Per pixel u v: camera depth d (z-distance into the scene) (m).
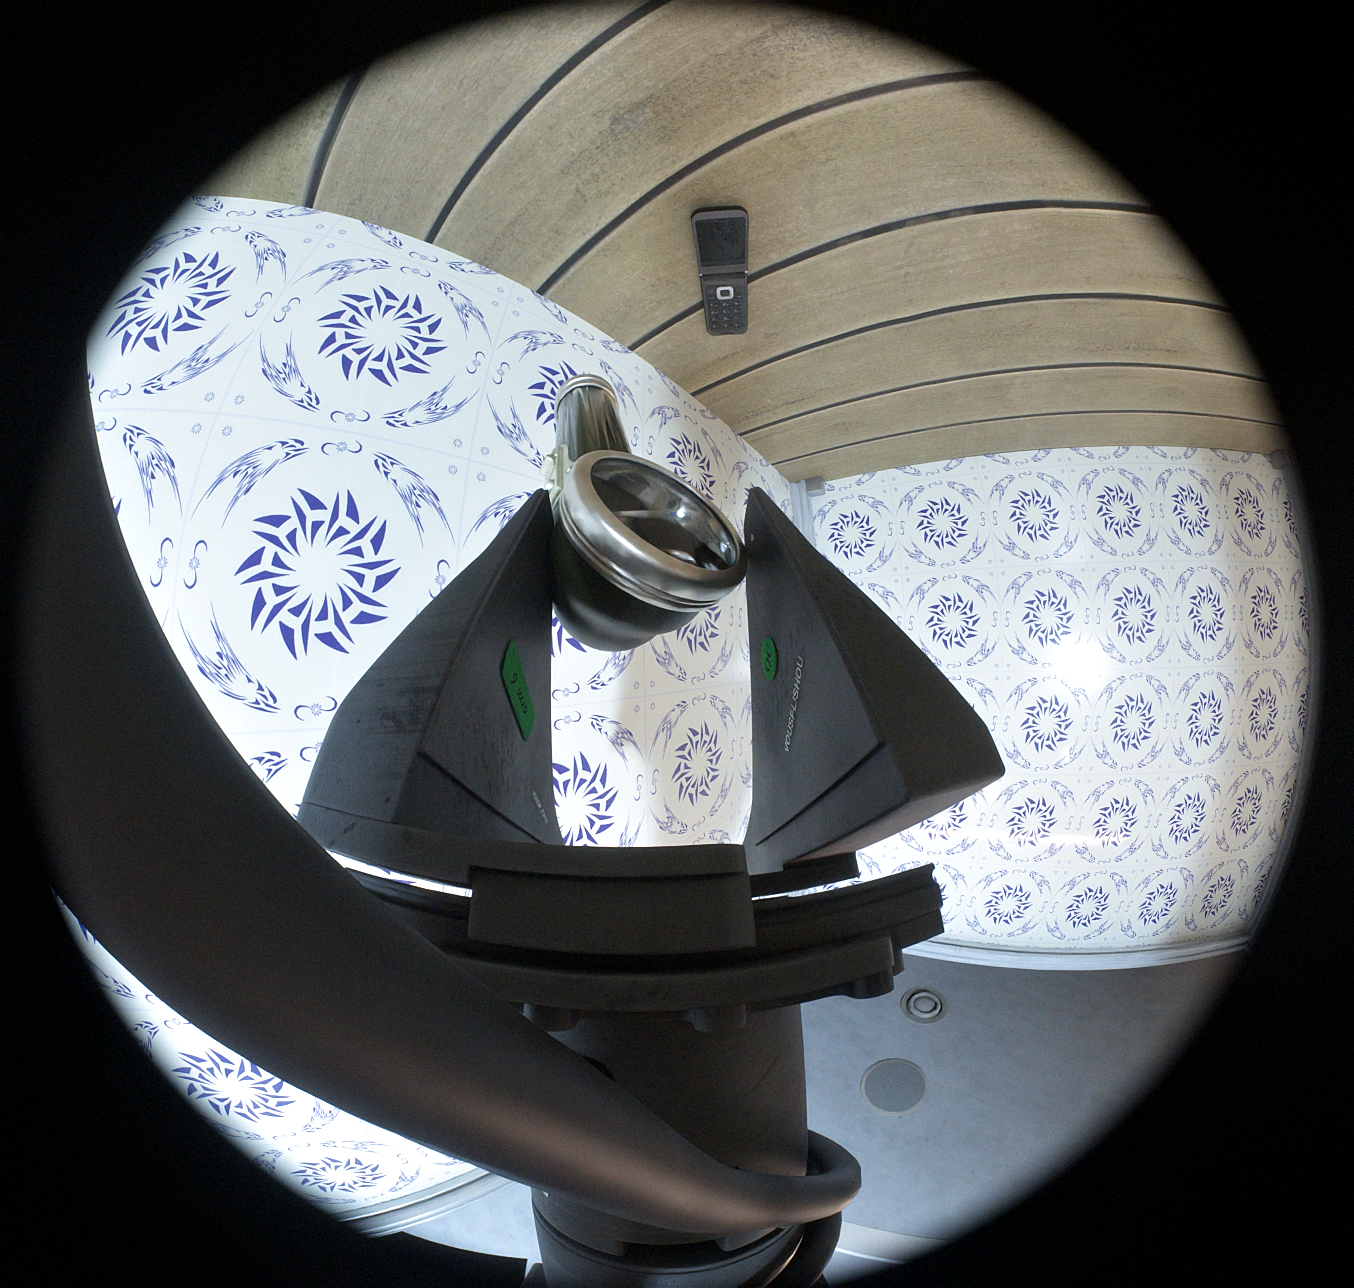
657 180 0.117
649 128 0.075
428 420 0.169
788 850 0.073
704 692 0.382
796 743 0.067
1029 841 0.355
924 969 0.939
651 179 0.116
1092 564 0.305
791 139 0.074
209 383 0.061
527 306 0.209
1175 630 0.203
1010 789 0.391
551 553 0.082
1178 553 0.188
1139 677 0.252
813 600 0.058
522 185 0.107
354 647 0.148
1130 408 0.163
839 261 0.172
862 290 0.196
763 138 0.077
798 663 0.065
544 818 0.085
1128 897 0.199
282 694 0.117
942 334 0.217
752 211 0.139
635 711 0.304
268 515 0.107
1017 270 0.108
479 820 0.054
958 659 0.461
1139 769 0.238
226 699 0.093
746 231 0.147
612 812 0.281
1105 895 0.233
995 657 0.421
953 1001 0.719
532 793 0.078
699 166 0.104
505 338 0.200
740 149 0.088
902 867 0.494
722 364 0.324
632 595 0.074
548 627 0.090
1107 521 0.278
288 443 0.108
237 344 0.065
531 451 0.228
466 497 0.194
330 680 0.137
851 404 0.369
